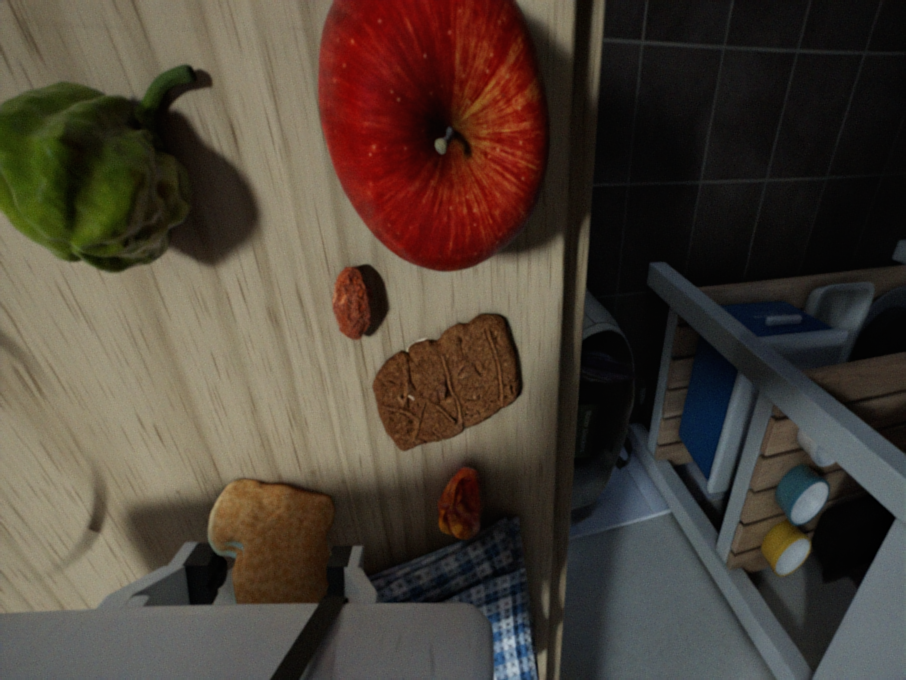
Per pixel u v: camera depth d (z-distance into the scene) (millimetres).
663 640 918
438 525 284
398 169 131
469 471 258
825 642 934
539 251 226
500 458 277
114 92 155
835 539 949
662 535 1114
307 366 214
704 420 1070
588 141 232
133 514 219
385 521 269
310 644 165
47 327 177
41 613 164
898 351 1326
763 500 893
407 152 131
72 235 136
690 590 1006
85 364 186
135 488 214
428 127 136
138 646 159
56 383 186
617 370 841
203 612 173
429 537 286
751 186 1105
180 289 184
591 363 821
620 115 930
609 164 967
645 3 855
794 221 1194
